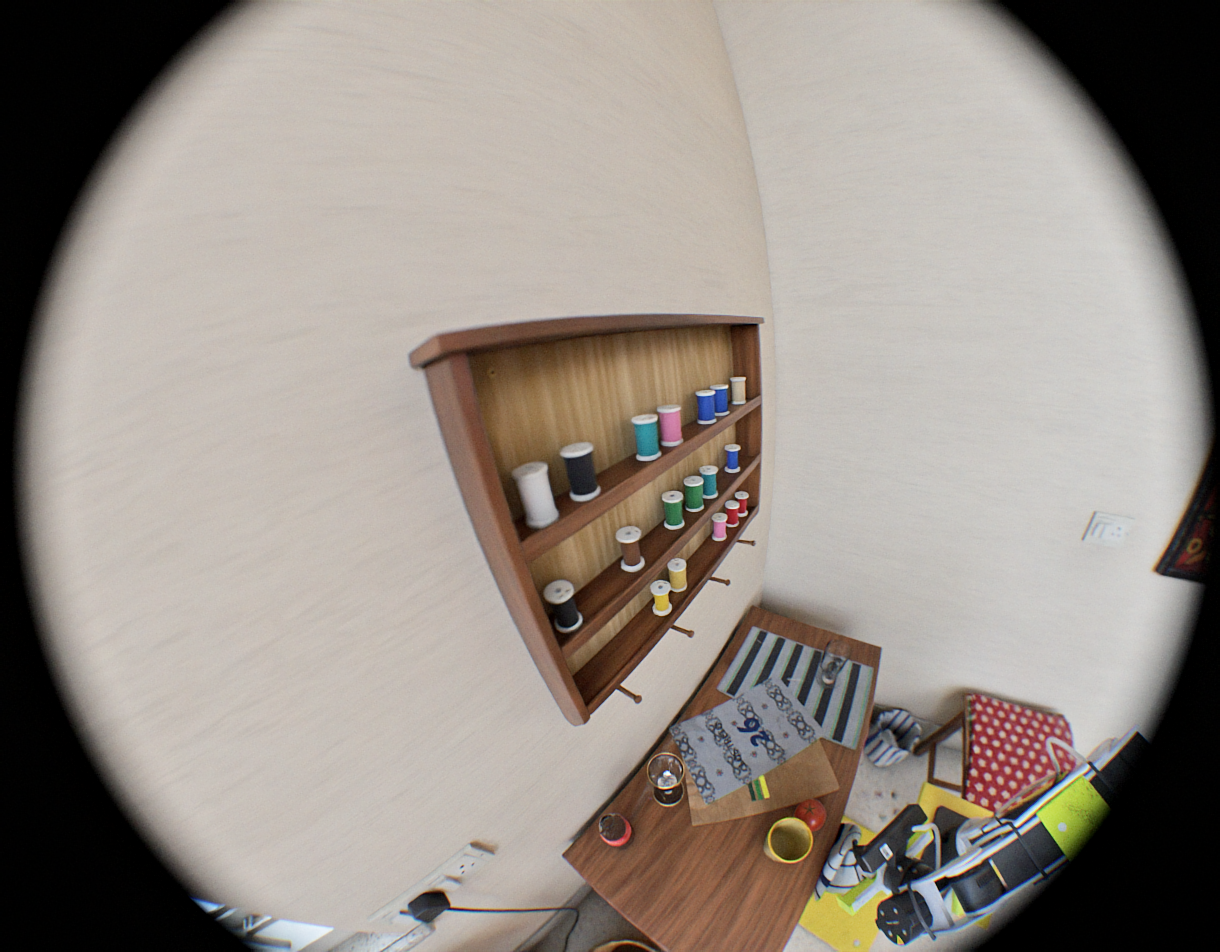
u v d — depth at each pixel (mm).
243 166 74
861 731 501
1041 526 421
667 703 628
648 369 369
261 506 126
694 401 464
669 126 341
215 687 94
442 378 169
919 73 252
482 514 206
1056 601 396
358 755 166
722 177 480
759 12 351
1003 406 445
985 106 204
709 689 728
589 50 212
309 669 146
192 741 72
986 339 431
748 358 537
